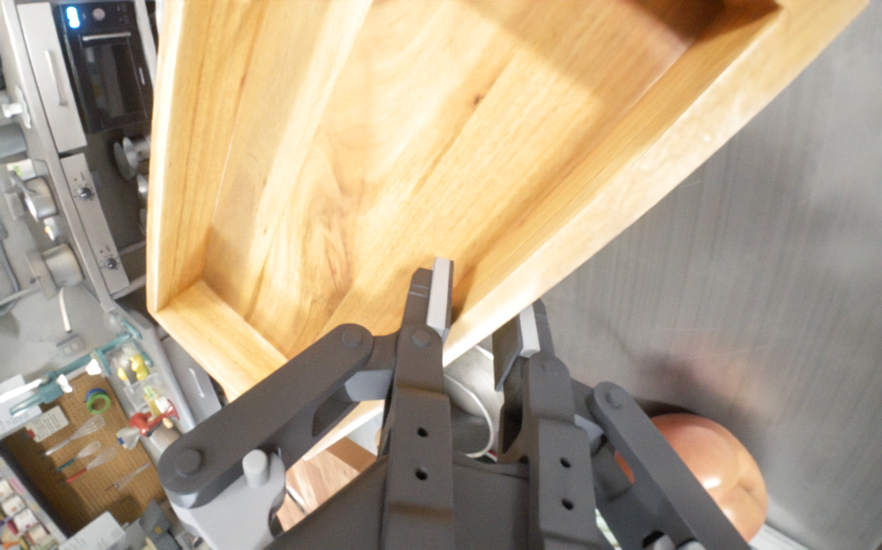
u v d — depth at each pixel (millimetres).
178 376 1589
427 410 83
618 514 87
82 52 1304
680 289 199
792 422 177
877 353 143
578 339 249
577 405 100
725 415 201
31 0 1137
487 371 288
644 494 81
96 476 2009
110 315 1820
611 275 222
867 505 158
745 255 173
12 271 1632
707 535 68
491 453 334
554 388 98
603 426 93
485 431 310
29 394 1495
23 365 1714
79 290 1907
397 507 65
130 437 1511
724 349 192
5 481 1444
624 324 226
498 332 136
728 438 180
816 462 172
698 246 186
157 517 2043
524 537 68
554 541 61
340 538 64
